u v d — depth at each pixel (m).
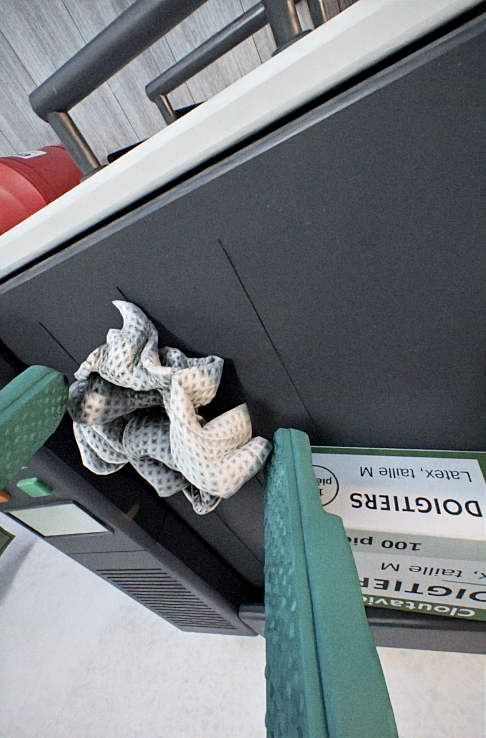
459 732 0.280
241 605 0.280
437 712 0.293
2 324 0.158
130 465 0.215
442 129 0.088
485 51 0.078
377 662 0.069
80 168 0.149
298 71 0.103
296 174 0.100
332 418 0.160
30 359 0.169
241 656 0.388
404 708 0.304
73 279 0.136
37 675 0.482
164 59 0.894
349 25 0.095
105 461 0.172
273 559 0.100
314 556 0.085
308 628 0.071
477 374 0.132
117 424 0.164
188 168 0.125
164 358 0.136
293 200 0.104
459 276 0.110
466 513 0.136
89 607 0.526
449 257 0.107
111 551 0.230
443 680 0.306
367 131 0.091
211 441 0.119
